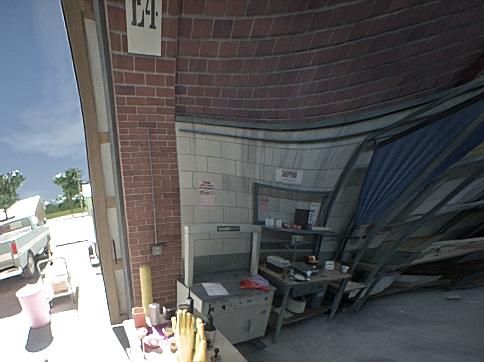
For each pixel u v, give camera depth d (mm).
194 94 1596
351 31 1736
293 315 2711
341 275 2307
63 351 2813
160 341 1290
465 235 3572
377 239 3129
